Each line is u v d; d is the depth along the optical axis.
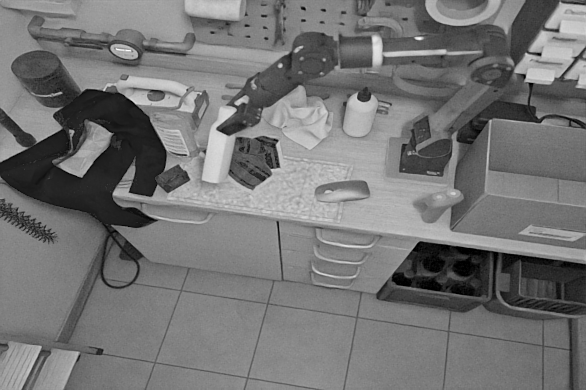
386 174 1.164
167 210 1.289
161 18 1.184
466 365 1.784
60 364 1.546
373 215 1.131
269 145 1.204
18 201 1.402
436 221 1.123
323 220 1.121
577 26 0.817
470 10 0.932
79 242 1.798
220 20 1.133
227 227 1.347
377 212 1.135
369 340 1.828
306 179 1.173
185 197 1.152
